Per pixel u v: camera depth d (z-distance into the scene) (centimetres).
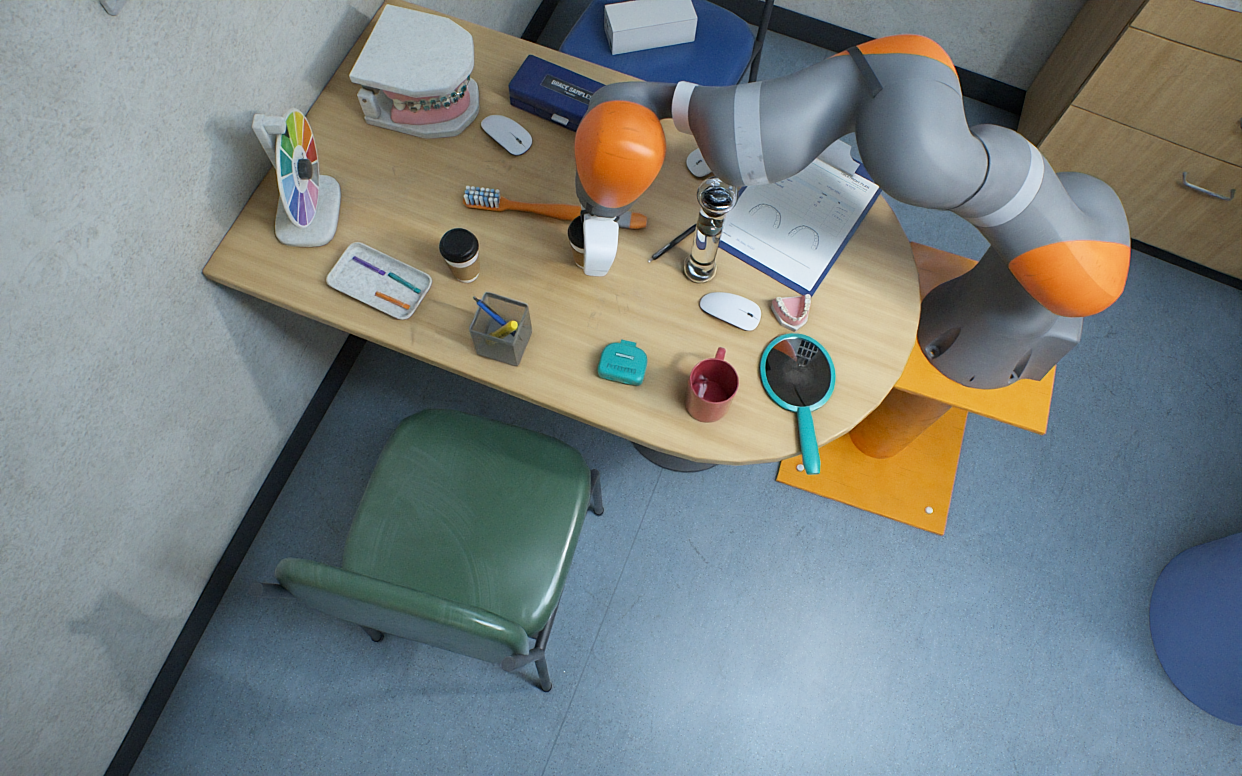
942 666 202.7
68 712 157.2
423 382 223.9
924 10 245.1
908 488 217.4
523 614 155.4
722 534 212.2
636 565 208.5
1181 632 195.6
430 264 152.3
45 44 102.5
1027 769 194.6
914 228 247.8
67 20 104.2
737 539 211.9
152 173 129.2
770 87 110.0
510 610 155.5
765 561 210.2
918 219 249.0
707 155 114.3
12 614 133.3
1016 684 201.7
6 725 142.1
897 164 103.9
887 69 105.7
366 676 196.7
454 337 147.2
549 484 164.5
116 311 132.8
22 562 131.4
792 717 197.2
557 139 163.4
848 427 144.1
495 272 152.2
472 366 145.4
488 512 162.0
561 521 161.9
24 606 135.4
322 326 202.1
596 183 119.1
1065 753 196.2
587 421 143.5
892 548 212.7
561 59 170.5
